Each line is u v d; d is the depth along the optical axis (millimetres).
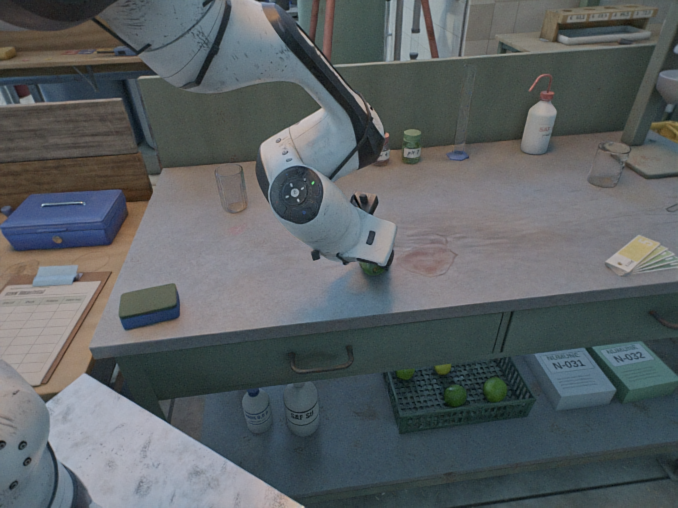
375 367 898
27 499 387
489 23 2704
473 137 1353
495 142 1367
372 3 2743
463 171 1216
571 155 1277
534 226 990
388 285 843
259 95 1199
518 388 1413
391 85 1229
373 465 1226
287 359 850
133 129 3150
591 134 1393
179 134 1232
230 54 421
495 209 1052
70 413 696
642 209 1034
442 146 1355
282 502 580
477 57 1216
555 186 1134
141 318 763
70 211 1135
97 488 602
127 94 3057
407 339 861
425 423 1285
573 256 899
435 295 817
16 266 1091
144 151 3135
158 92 1162
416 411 1351
